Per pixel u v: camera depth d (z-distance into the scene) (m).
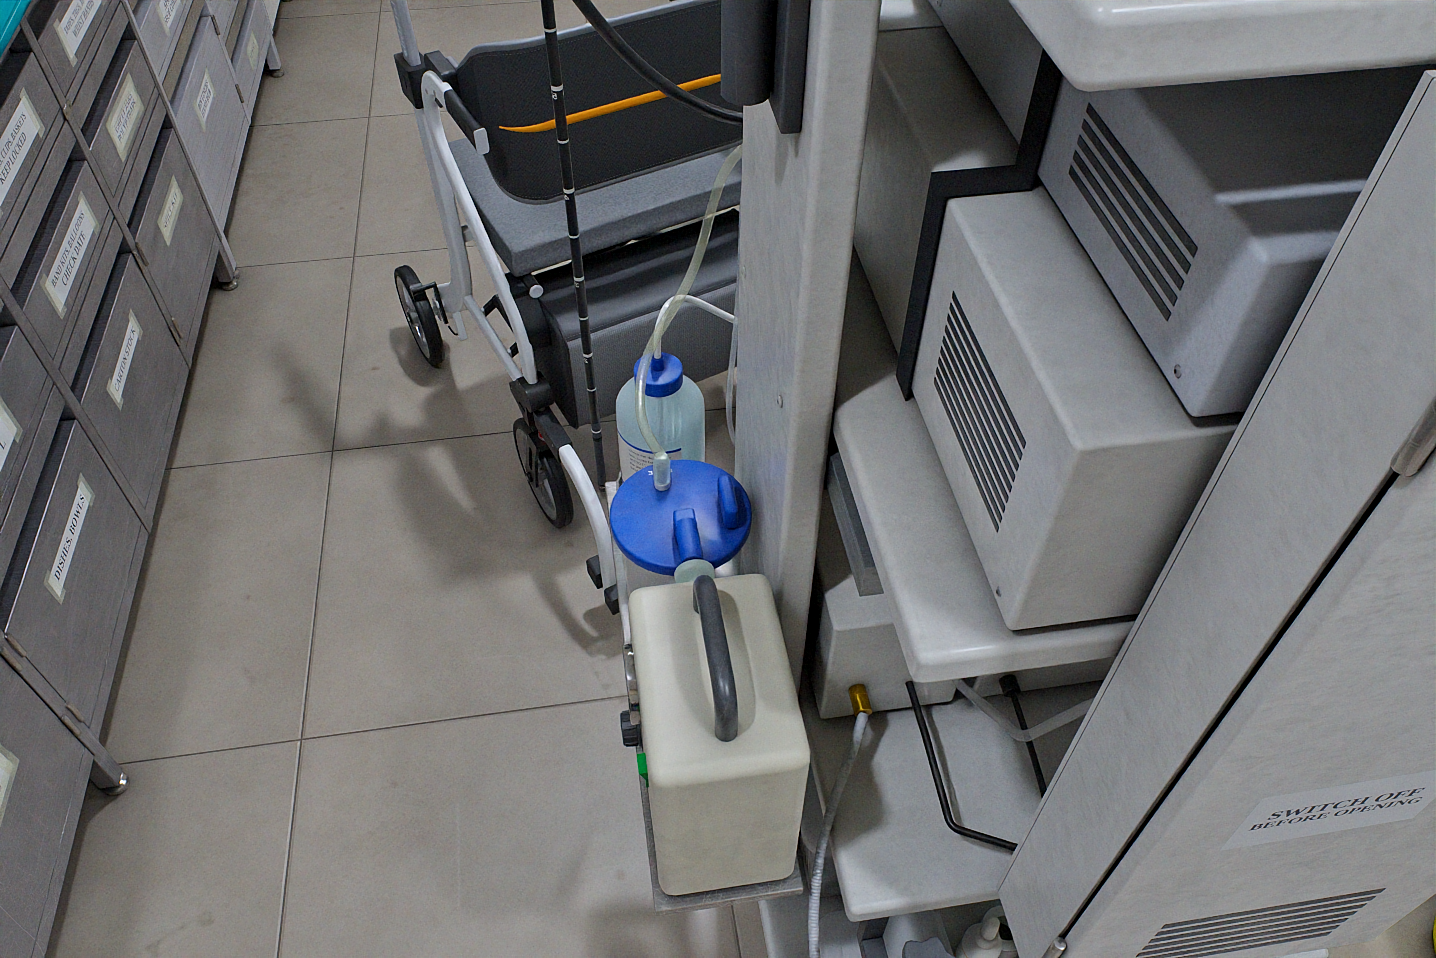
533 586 1.806
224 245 2.283
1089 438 0.479
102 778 1.522
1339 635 0.445
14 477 1.359
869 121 0.738
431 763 1.592
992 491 0.586
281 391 2.117
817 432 0.726
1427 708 0.516
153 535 1.877
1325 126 0.472
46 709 1.369
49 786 1.355
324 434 2.039
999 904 1.273
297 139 2.725
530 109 1.388
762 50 0.562
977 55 0.665
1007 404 0.550
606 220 1.597
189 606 1.778
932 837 0.915
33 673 1.347
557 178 1.476
